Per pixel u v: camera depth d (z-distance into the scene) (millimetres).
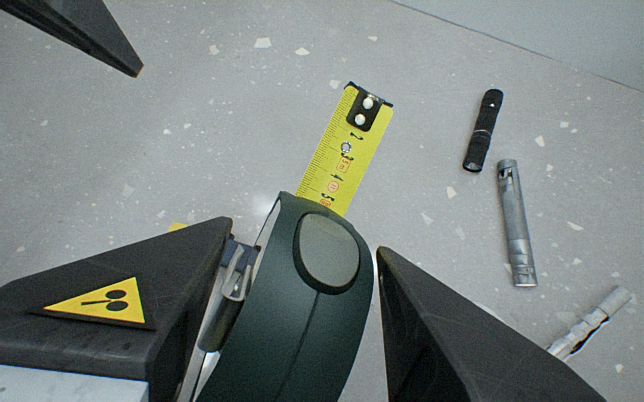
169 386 57
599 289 290
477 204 323
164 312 52
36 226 329
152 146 359
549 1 338
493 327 71
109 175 347
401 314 82
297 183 337
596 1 318
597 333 277
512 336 69
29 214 334
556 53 378
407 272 91
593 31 341
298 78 387
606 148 341
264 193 334
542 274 296
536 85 373
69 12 73
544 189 326
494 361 59
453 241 310
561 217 315
